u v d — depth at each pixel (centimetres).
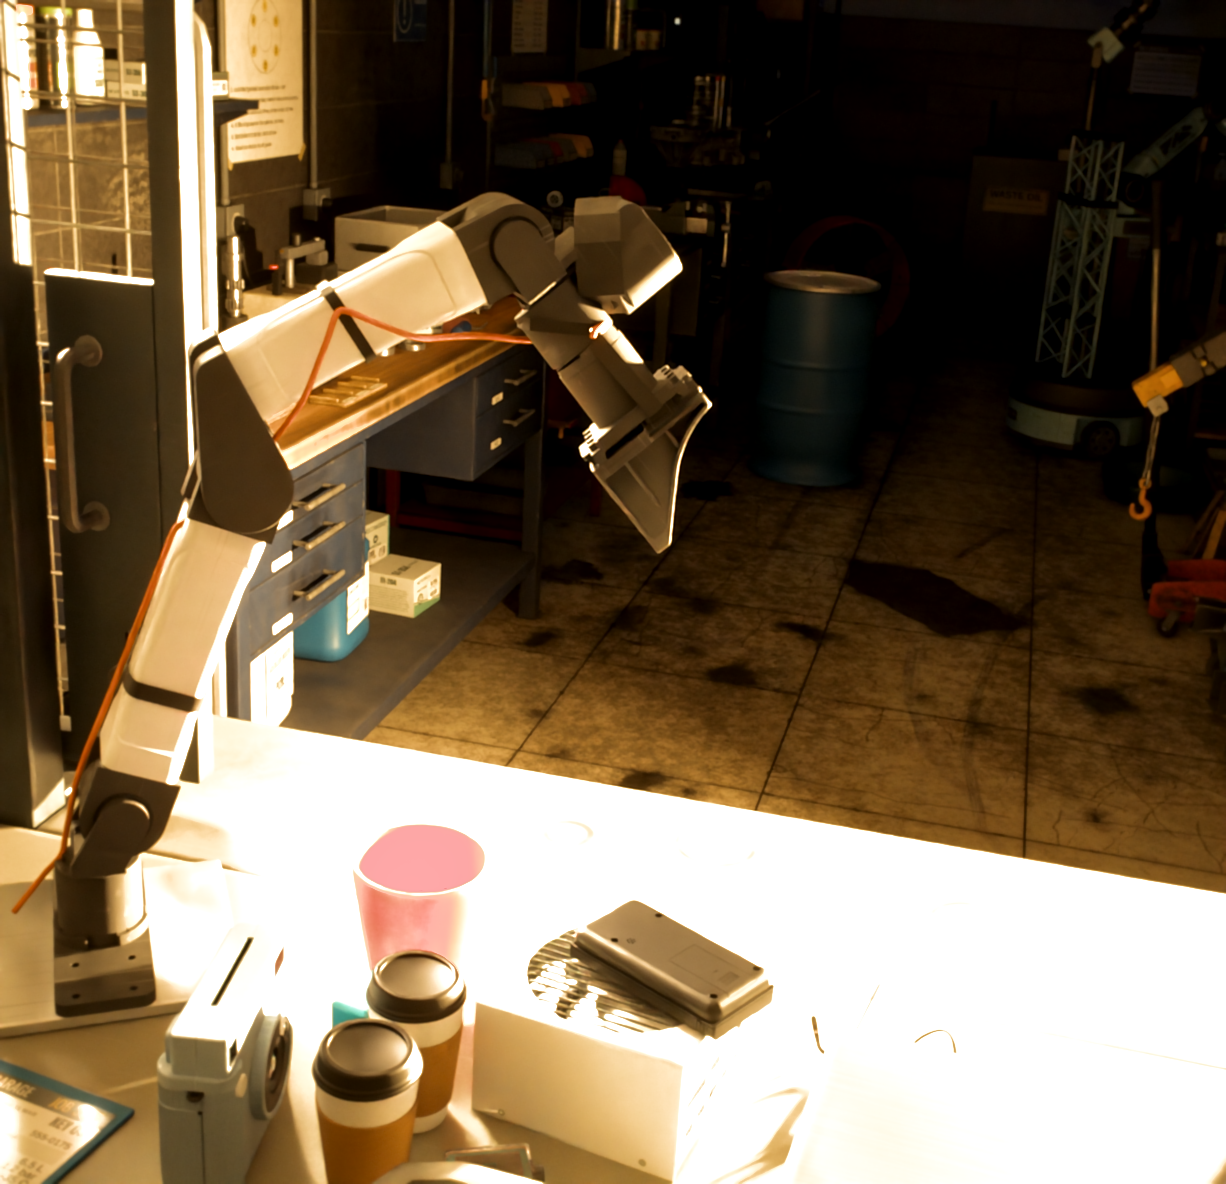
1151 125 1038.1
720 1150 103.9
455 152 533.9
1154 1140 92.3
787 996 120.9
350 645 369.9
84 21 300.4
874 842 144.8
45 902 124.7
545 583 487.3
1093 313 672.8
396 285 109.5
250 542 111.1
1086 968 127.2
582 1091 101.8
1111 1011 121.7
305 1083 107.6
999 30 1044.6
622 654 436.8
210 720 139.8
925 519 577.8
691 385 116.0
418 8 485.4
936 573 520.1
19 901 117.5
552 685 413.6
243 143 390.3
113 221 339.7
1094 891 138.9
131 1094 105.4
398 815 144.0
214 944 120.7
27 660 133.6
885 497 602.1
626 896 133.2
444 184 523.0
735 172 830.8
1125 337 973.9
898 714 409.9
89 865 114.1
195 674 113.9
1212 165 1032.9
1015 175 998.9
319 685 355.0
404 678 361.6
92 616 137.2
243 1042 95.5
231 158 385.5
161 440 130.1
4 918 122.2
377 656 372.8
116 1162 99.3
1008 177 1000.3
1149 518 481.2
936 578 516.6
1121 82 1035.1
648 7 750.7
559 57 628.8
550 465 553.3
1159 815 364.8
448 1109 106.0
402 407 336.1
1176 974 127.2
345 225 401.5
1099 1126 93.2
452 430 385.1
